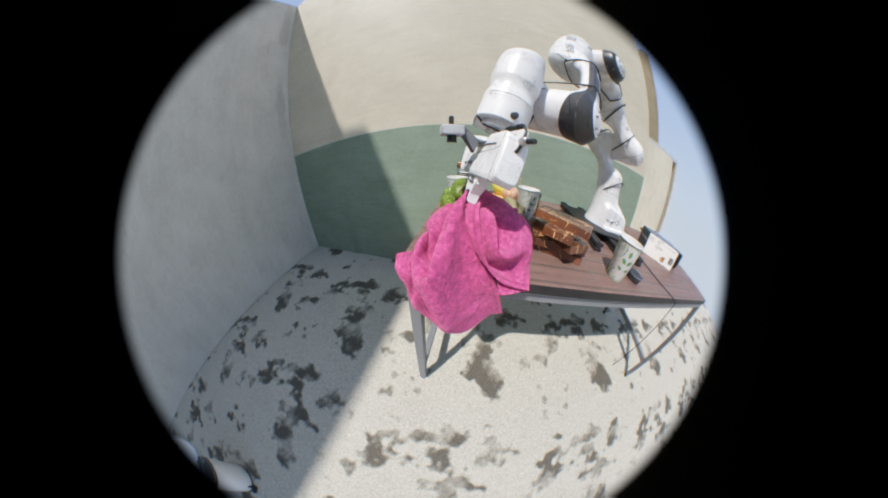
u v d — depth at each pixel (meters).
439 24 0.410
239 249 1.028
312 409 0.592
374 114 0.989
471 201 0.273
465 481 0.304
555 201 0.956
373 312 1.219
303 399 0.629
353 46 0.596
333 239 1.918
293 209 1.597
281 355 0.840
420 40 0.536
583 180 0.779
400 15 0.367
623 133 0.187
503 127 0.190
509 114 0.167
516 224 0.252
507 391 0.690
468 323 0.361
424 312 0.367
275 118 0.960
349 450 0.438
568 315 1.026
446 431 0.554
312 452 0.372
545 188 0.940
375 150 1.170
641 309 0.781
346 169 1.337
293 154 1.371
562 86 0.467
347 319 1.159
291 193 1.516
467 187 0.286
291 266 1.696
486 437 0.496
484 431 0.527
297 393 0.650
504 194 0.588
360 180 1.366
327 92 0.906
